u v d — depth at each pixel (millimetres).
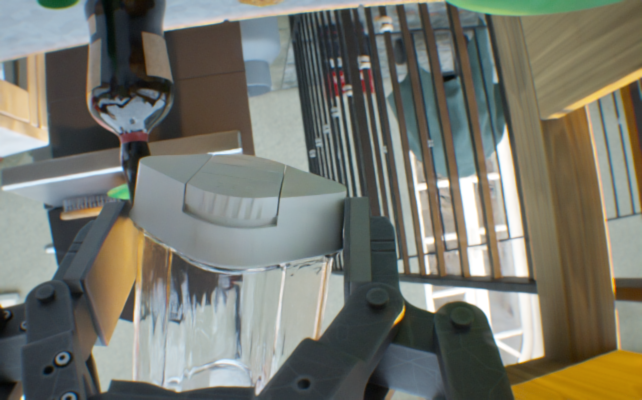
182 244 146
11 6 365
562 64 388
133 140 387
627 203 4076
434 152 2952
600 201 433
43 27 410
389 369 127
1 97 564
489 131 2882
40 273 3638
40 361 110
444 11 2884
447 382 108
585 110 439
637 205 4085
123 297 165
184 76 1237
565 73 386
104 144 1209
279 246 149
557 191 430
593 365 399
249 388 112
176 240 148
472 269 4157
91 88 375
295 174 177
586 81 360
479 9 234
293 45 2665
